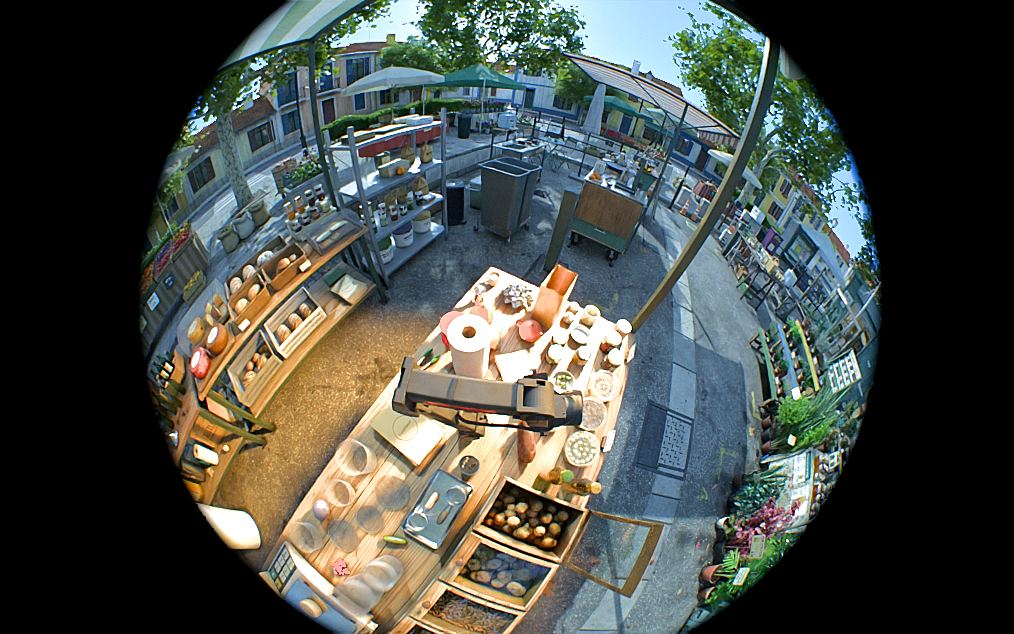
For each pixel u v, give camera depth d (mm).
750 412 1533
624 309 2305
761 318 2662
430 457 602
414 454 574
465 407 359
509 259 2577
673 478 1204
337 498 431
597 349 938
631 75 1236
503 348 894
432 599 226
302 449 1028
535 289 1118
